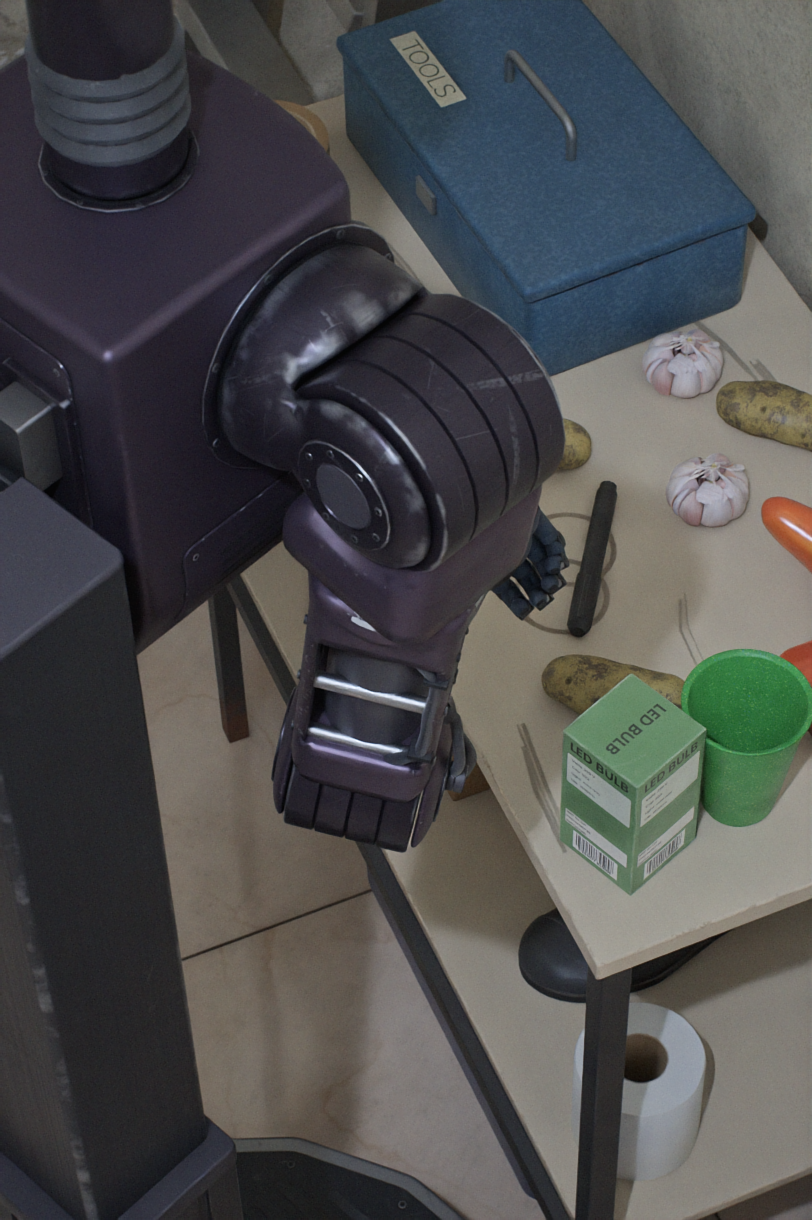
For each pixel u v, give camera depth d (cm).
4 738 120.2
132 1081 146.2
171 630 299.5
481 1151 260.2
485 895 240.2
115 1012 140.8
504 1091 249.8
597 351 215.4
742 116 223.2
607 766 178.2
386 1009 269.8
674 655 198.5
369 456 118.5
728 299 218.1
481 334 120.7
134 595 128.8
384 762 143.1
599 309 212.1
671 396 213.9
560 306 209.8
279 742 148.3
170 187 123.0
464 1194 257.5
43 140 125.4
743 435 211.2
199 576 130.9
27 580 118.9
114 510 124.9
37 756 122.9
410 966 272.0
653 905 185.6
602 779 179.7
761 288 220.8
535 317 209.6
